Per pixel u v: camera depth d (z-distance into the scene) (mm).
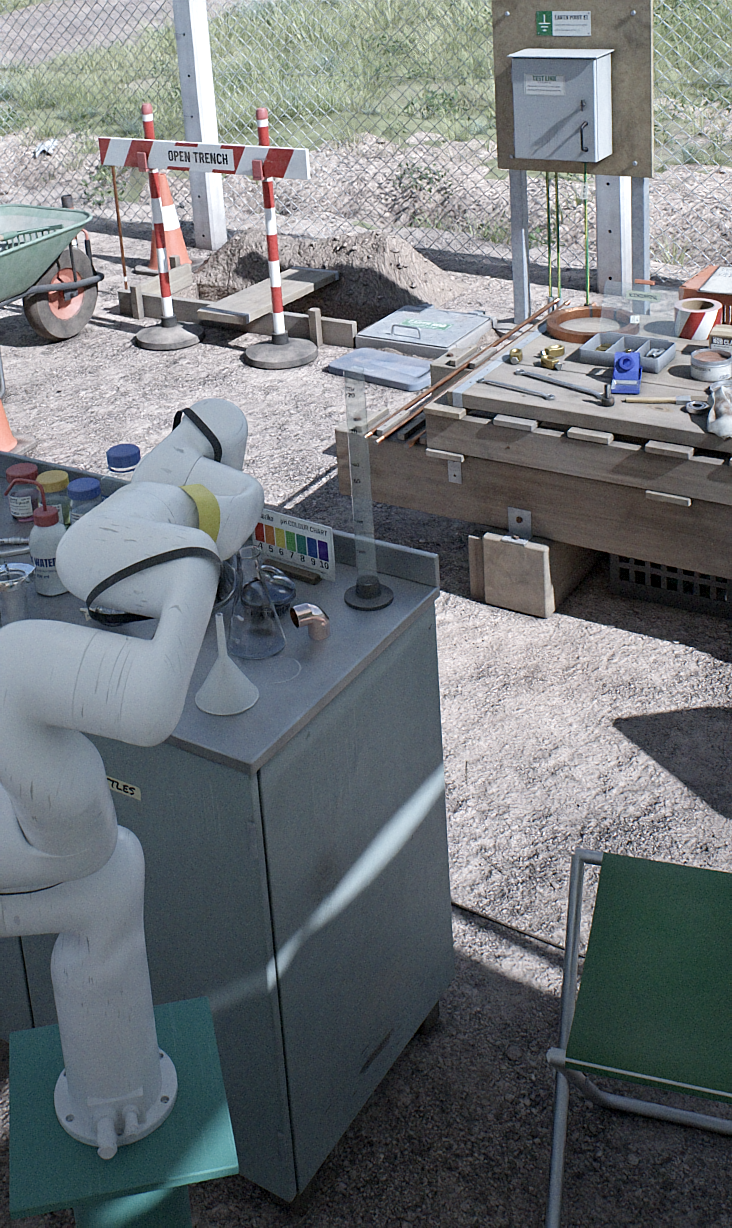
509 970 2407
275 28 13786
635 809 2770
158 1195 1444
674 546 3248
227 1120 1427
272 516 2185
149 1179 1370
